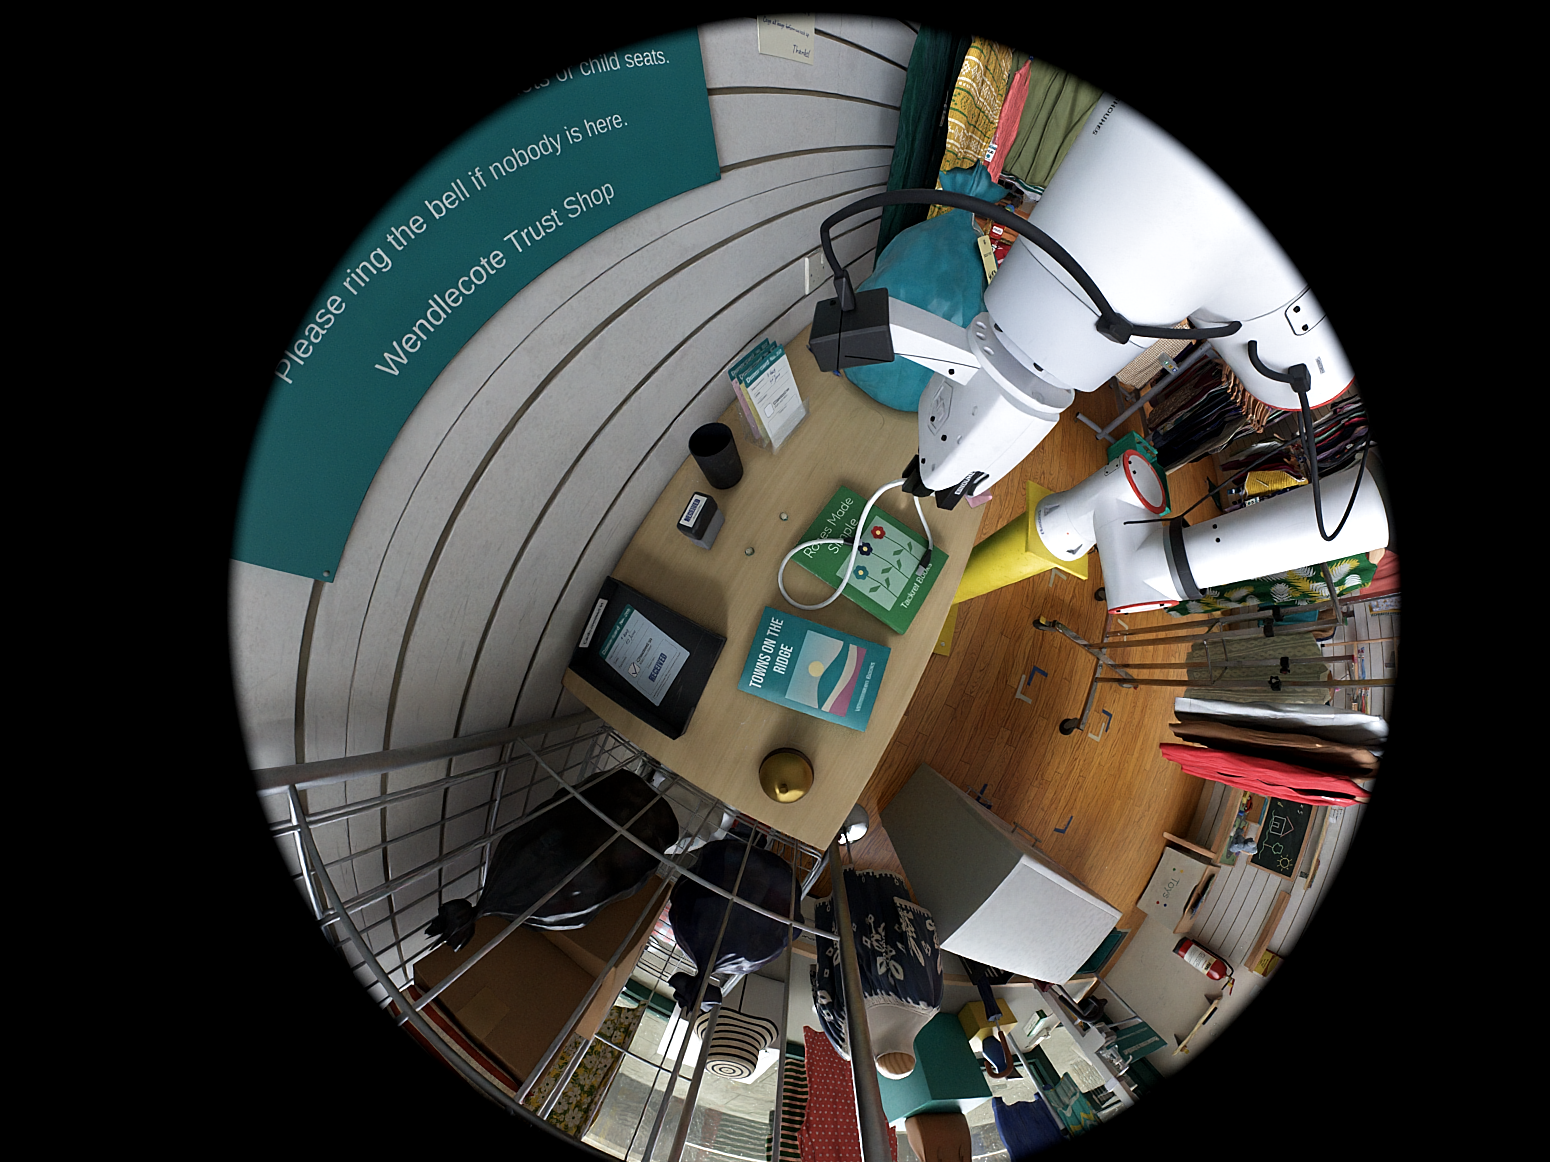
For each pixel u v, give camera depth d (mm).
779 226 286
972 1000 643
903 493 478
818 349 119
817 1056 393
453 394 119
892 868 1159
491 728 287
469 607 219
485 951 69
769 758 384
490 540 220
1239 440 1335
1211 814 959
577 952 217
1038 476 1534
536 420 210
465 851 124
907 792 1172
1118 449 1492
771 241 301
